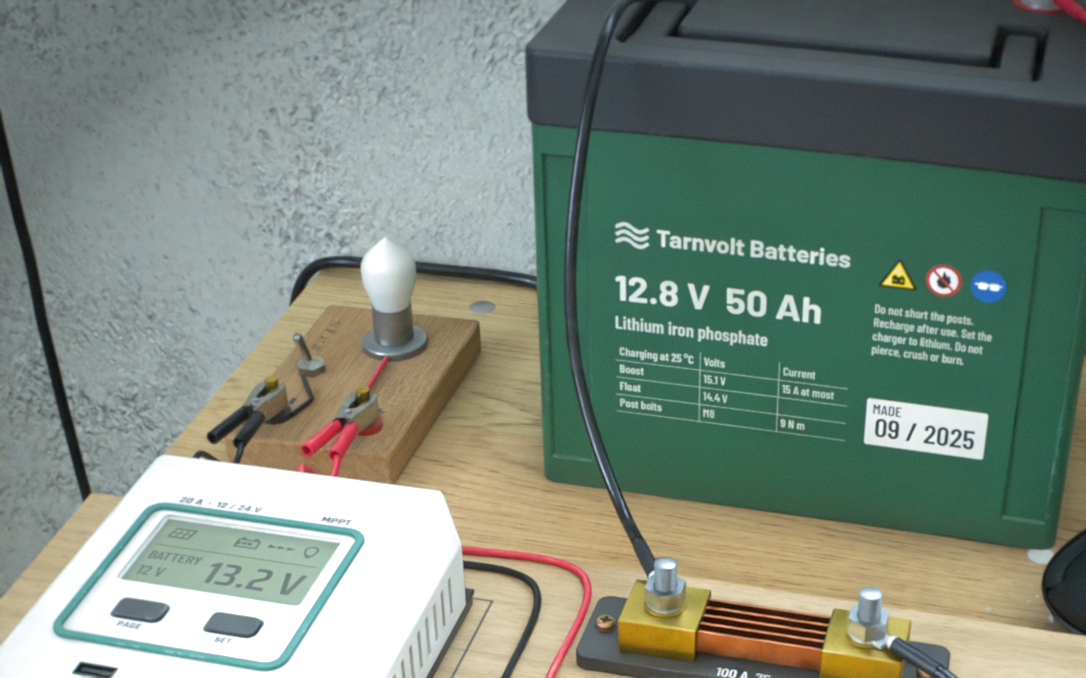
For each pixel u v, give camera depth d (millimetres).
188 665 580
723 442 781
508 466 828
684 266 734
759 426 772
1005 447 747
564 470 811
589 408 697
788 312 735
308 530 639
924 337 726
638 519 794
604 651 656
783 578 759
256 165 980
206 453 755
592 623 668
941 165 679
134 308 1059
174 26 939
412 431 828
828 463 774
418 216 975
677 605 647
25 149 1009
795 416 764
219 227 1010
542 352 778
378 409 814
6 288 1073
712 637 644
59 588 614
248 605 605
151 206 1012
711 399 770
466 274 967
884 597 749
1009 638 670
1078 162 663
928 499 772
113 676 576
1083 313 703
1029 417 738
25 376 1111
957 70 679
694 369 763
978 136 667
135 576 621
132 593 611
